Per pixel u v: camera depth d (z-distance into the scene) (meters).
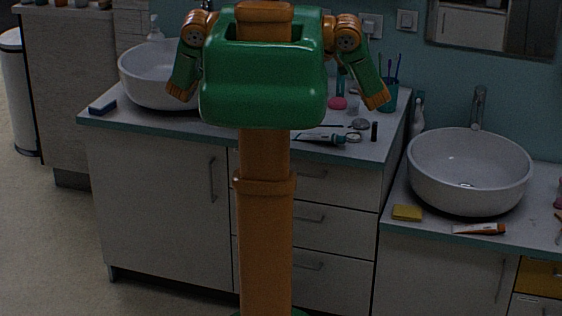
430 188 2.067
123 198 2.358
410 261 2.170
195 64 1.756
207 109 1.527
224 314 2.496
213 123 1.545
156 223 2.374
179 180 2.251
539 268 2.056
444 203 2.063
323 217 2.162
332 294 2.323
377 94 1.810
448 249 2.110
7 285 2.572
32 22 2.762
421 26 2.314
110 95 2.333
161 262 2.462
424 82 2.416
